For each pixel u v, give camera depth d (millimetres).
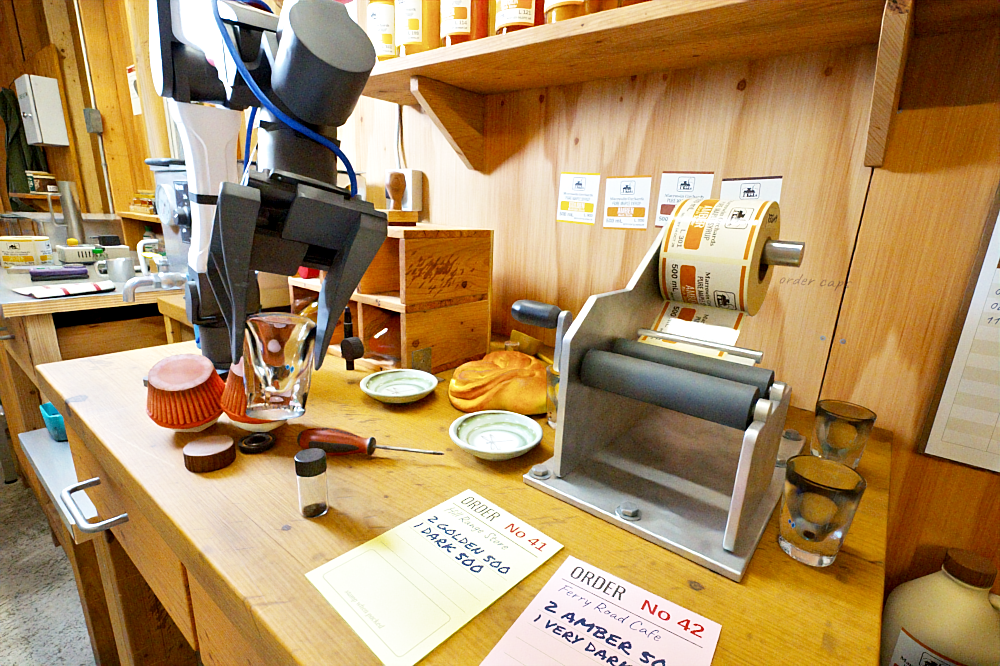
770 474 431
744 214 462
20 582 1444
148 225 2023
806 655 283
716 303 495
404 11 780
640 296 496
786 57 600
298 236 345
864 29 507
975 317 525
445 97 821
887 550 632
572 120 793
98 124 2300
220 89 562
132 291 924
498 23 702
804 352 648
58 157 2867
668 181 716
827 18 484
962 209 528
